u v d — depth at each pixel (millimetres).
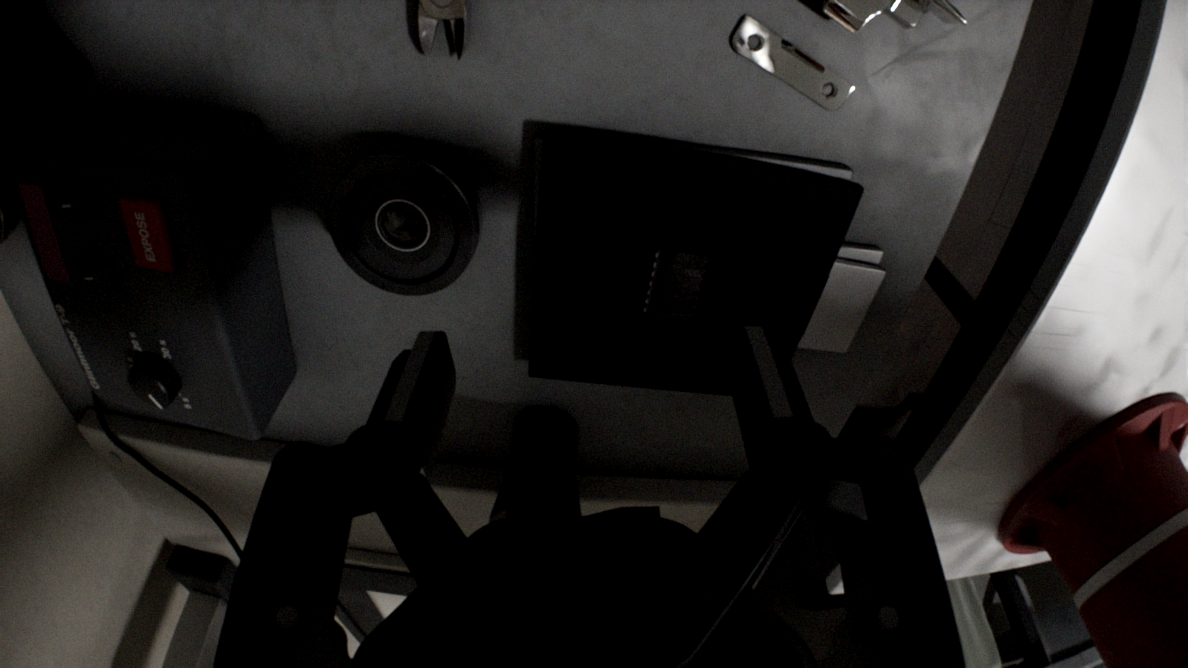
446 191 180
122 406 293
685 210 199
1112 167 162
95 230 146
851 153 194
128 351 187
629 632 73
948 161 193
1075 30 746
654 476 331
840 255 220
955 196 204
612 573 89
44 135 130
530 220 214
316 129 184
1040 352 231
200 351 187
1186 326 219
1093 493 283
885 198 206
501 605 76
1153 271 194
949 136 186
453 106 182
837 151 194
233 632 74
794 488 101
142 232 146
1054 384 248
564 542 94
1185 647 169
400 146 177
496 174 201
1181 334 224
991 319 253
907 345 1318
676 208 199
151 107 167
